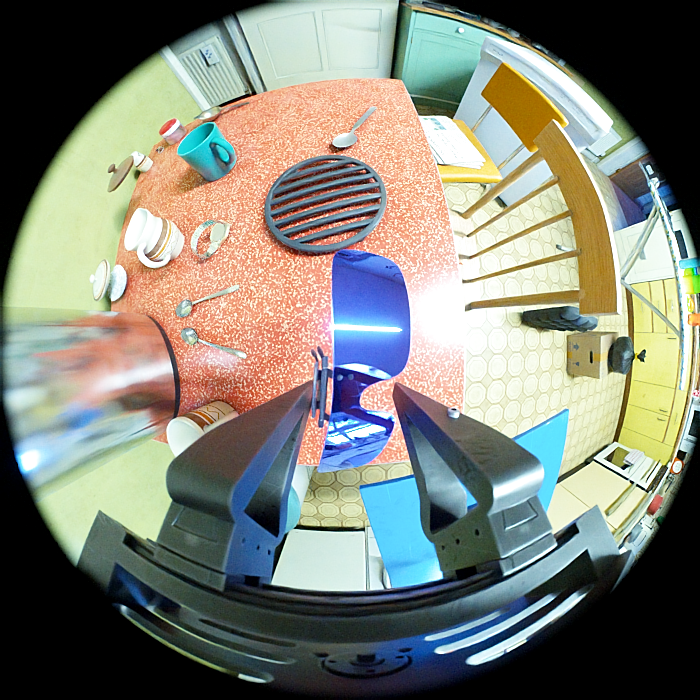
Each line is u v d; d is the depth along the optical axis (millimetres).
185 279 272
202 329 277
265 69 552
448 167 508
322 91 238
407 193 257
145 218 191
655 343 579
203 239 267
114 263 285
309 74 691
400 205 259
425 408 75
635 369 836
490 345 1008
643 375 724
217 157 211
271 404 72
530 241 956
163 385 241
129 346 188
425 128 476
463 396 275
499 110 309
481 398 1028
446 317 268
